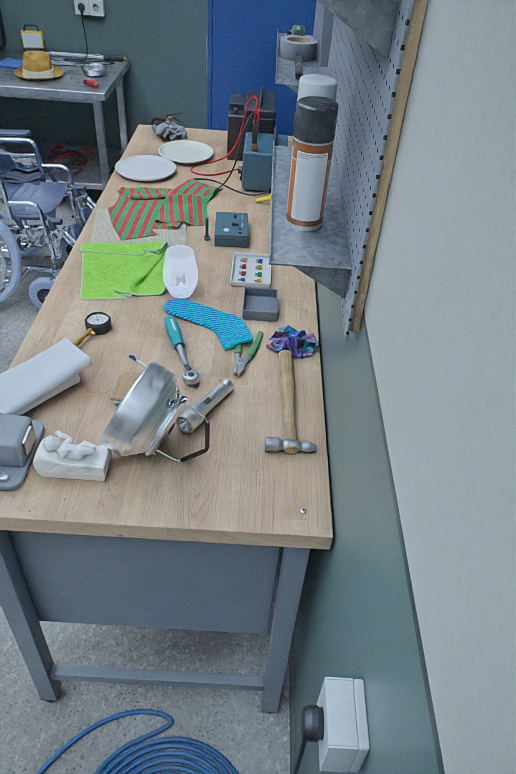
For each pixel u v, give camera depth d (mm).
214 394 1281
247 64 2467
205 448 1138
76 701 1661
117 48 3779
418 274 644
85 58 3743
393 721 627
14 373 1252
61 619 1445
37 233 2723
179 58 3806
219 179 2190
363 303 939
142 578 1317
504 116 440
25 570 1309
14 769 1532
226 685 1570
